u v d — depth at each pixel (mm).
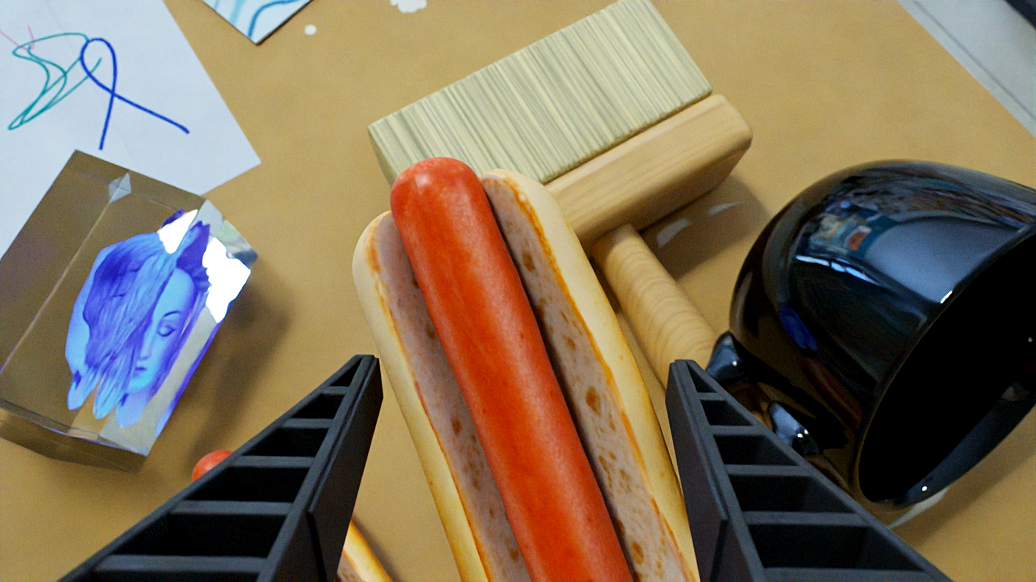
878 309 218
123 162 361
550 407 138
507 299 137
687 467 133
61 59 380
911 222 225
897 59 385
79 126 367
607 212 300
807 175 362
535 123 311
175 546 111
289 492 121
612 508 151
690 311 303
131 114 370
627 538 148
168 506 109
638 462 141
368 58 382
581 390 150
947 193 230
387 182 359
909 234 223
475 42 386
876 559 106
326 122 369
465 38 387
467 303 134
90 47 383
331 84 377
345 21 390
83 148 363
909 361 314
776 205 356
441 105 311
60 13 389
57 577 298
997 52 1351
